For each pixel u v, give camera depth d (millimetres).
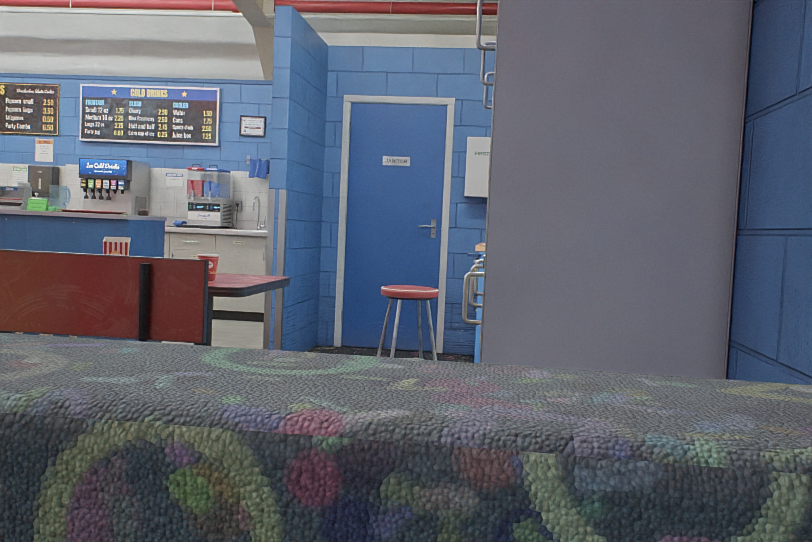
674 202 1447
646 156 1448
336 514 379
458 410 418
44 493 396
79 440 394
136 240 5602
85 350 551
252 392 440
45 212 5501
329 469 379
